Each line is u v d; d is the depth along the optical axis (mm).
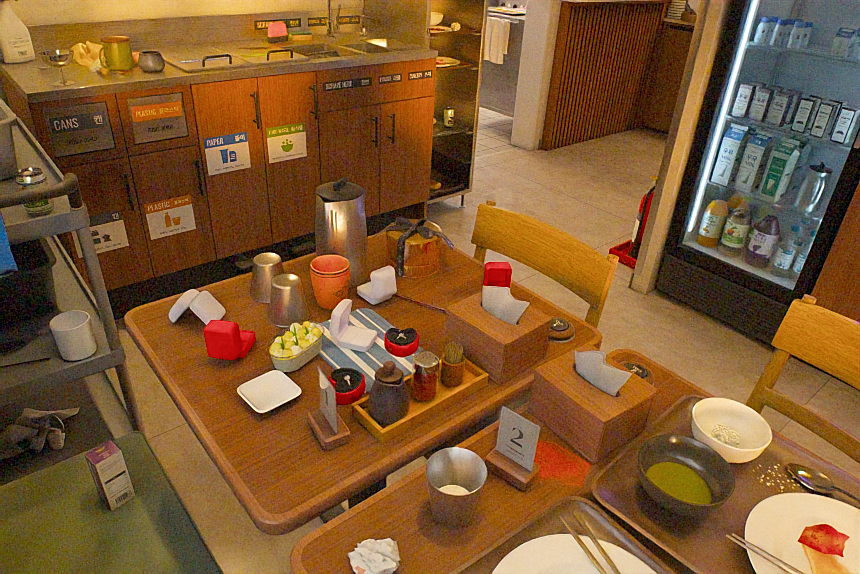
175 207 2219
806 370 2266
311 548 708
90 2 2271
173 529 1037
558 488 804
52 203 1184
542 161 4206
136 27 2392
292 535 1548
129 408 1432
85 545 1001
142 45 2435
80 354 1325
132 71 2058
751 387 2163
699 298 2527
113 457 1022
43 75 1963
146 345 1025
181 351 1016
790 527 747
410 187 2944
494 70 4554
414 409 913
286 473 803
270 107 2294
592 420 818
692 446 814
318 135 2492
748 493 806
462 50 3070
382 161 2762
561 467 836
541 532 734
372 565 666
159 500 1088
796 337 1163
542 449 864
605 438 828
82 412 1672
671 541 736
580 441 850
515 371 1002
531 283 2731
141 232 2176
